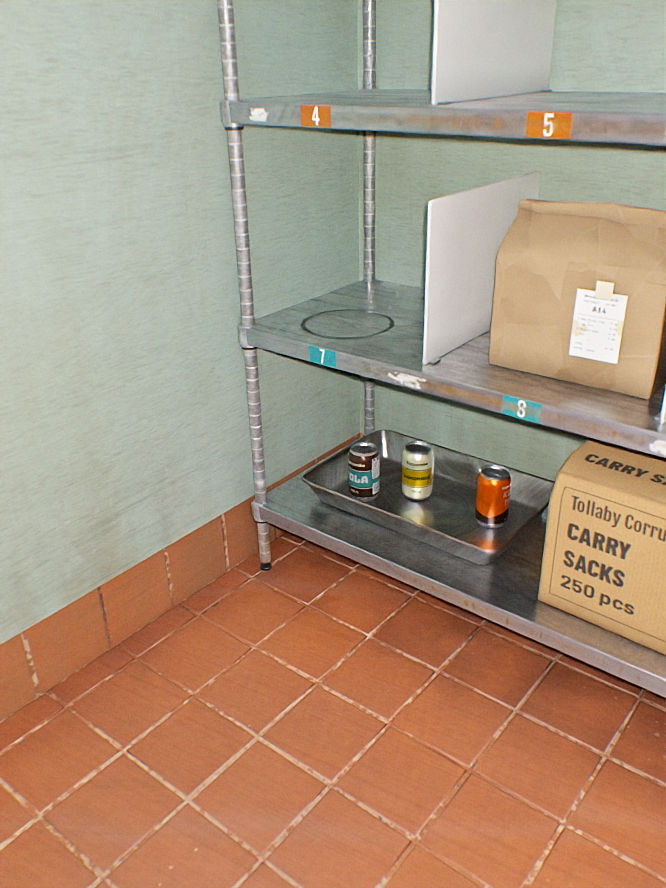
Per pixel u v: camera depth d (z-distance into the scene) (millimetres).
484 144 1505
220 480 1625
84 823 1169
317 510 1623
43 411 1249
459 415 1778
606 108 979
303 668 1451
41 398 1239
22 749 1296
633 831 1137
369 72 1552
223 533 1678
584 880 1072
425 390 1256
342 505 1599
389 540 1518
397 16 1521
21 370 1199
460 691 1390
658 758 1252
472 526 1554
